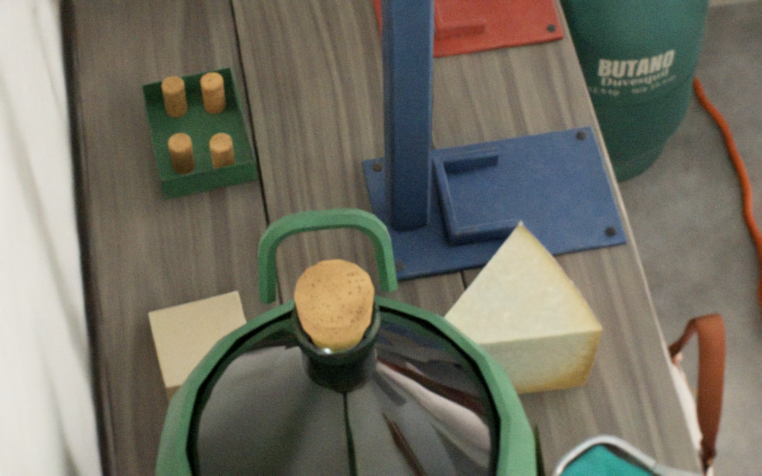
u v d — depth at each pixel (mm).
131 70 1888
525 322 1556
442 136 1818
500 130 1820
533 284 1580
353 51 1892
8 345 1127
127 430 1623
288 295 1708
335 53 1891
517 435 1300
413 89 1554
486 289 1579
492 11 1909
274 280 1386
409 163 1645
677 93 2615
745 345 2599
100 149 1825
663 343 1661
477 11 1909
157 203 1780
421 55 1517
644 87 2549
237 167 1766
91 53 1905
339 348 1147
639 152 2687
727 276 2676
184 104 1831
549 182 1768
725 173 2795
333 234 1749
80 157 1964
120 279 1726
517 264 1594
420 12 1470
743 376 2567
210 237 1753
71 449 1397
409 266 1714
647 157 2772
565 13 2479
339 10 1928
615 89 2544
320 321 1113
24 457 1112
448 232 1723
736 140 2834
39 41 1668
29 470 1125
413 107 1575
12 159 1310
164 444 1325
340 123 1833
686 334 2225
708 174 2795
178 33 1917
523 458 1300
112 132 1838
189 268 1731
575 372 1610
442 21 1902
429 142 1625
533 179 1771
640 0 2443
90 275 1857
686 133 2847
